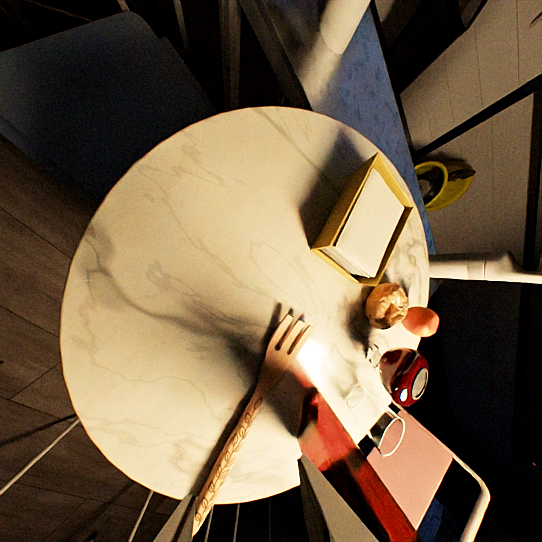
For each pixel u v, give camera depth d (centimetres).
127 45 28.9
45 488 63.9
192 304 14.2
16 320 55.7
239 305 16.1
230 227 14.8
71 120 27.2
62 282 59.3
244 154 14.6
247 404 17.8
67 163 27.5
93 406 12.2
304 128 16.8
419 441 51.1
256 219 15.8
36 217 54.9
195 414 15.5
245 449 18.3
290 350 19.1
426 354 193.4
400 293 23.0
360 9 27.5
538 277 31.2
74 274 10.9
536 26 69.5
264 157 15.4
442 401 233.2
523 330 126.3
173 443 14.9
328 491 5.1
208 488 15.6
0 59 23.6
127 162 30.7
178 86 32.6
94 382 12.0
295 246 18.0
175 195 12.8
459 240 131.5
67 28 41.6
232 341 16.2
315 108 32.6
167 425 14.5
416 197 50.9
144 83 30.4
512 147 91.1
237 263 15.5
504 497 364.5
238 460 18.1
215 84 72.1
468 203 116.8
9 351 55.9
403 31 76.5
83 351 11.6
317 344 21.1
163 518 84.8
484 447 233.7
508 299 123.7
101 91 28.2
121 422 13.0
